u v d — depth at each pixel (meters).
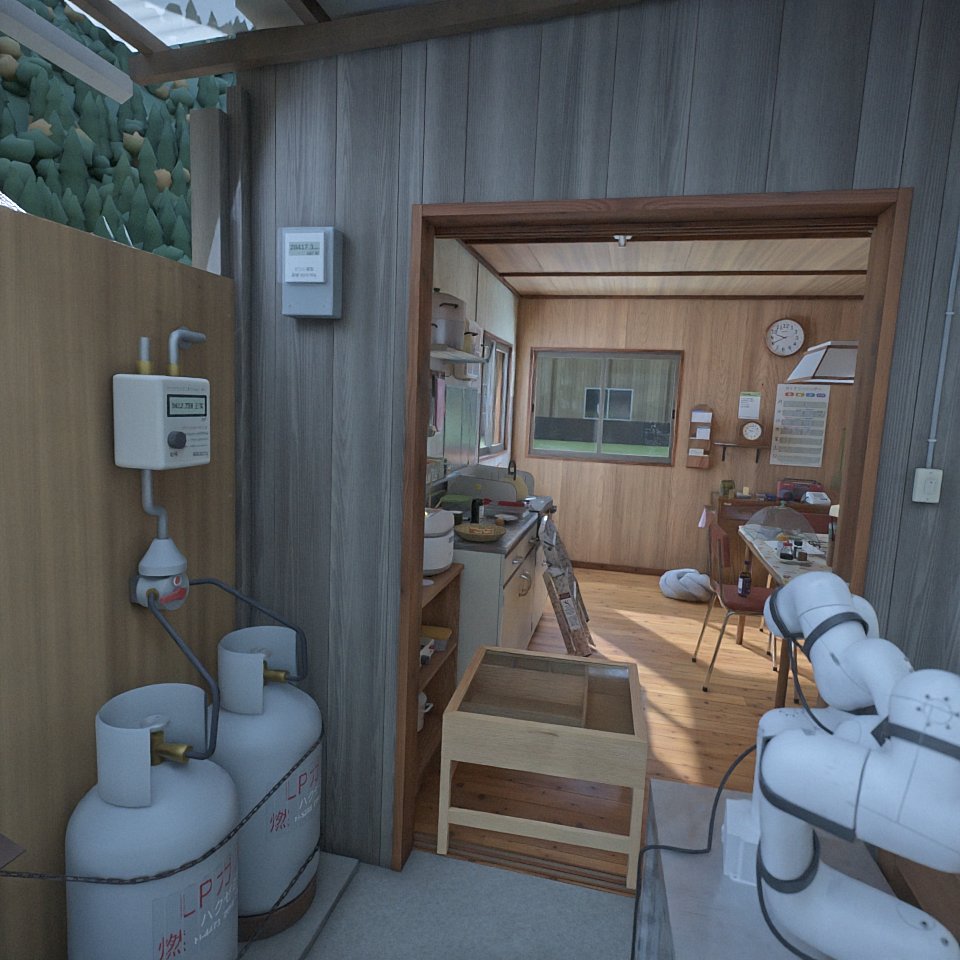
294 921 1.679
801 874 0.672
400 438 1.773
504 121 1.615
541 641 3.815
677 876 1.081
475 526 2.930
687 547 5.350
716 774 2.506
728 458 5.197
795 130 1.465
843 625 0.930
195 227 1.753
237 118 1.733
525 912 1.789
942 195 1.412
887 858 1.140
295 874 1.653
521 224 1.724
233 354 1.806
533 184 1.615
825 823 0.595
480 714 1.955
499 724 1.913
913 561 1.503
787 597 1.027
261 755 1.559
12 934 1.267
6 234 1.149
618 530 5.471
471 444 4.215
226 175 1.746
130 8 1.648
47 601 1.282
